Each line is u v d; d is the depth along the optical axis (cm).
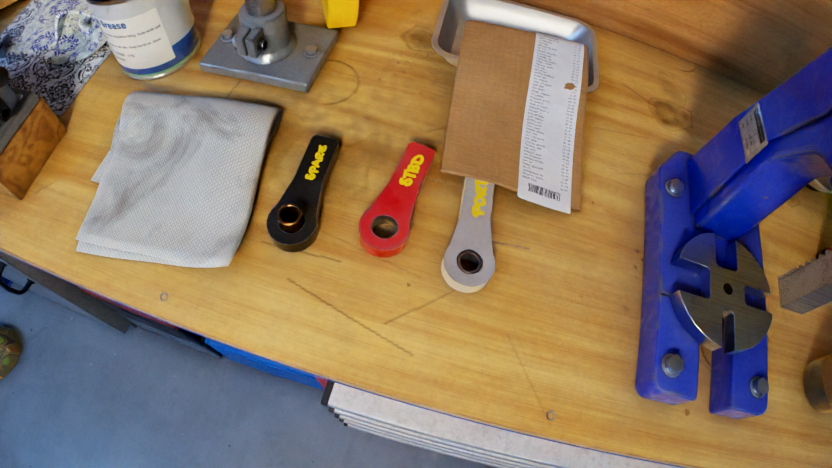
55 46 50.6
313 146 43.5
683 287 37.8
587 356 38.1
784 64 50.4
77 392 114.1
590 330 39.1
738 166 34.2
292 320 37.9
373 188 43.8
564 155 45.7
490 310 39.4
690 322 35.1
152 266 38.9
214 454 111.5
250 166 42.0
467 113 46.0
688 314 35.0
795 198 48.1
